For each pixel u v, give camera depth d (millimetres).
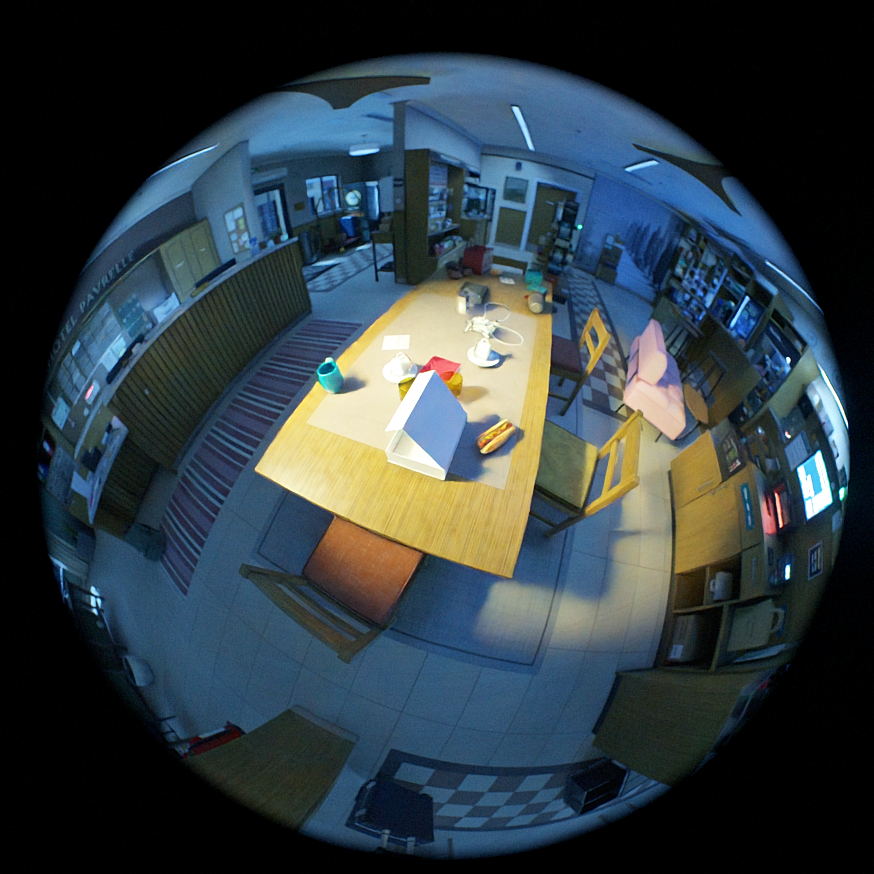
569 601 1194
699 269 2503
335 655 997
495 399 903
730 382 1559
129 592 714
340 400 875
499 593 1226
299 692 826
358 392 896
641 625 1057
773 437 1167
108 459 637
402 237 2380
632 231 2908
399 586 816
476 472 751
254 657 885
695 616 799
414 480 731
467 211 3407
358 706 841
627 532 1402
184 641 757
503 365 1006
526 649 1056
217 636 885
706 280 2538
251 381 1987
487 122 1106
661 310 3074
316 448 770
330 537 887
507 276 1614
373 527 655
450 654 1048
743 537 616
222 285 1258
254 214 1392
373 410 854
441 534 655
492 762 633
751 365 1030
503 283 1517
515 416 867
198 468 1482
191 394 1427
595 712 766
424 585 1240
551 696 885
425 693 923
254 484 1470
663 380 1566
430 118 967
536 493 1075
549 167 2424
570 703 839
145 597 790
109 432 699
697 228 1569
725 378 1653
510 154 2411
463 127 1406
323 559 841
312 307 2729
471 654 1049
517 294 1426
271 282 1779
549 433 1176
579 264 4354
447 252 2753
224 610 999
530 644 1070
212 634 880
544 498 1089
